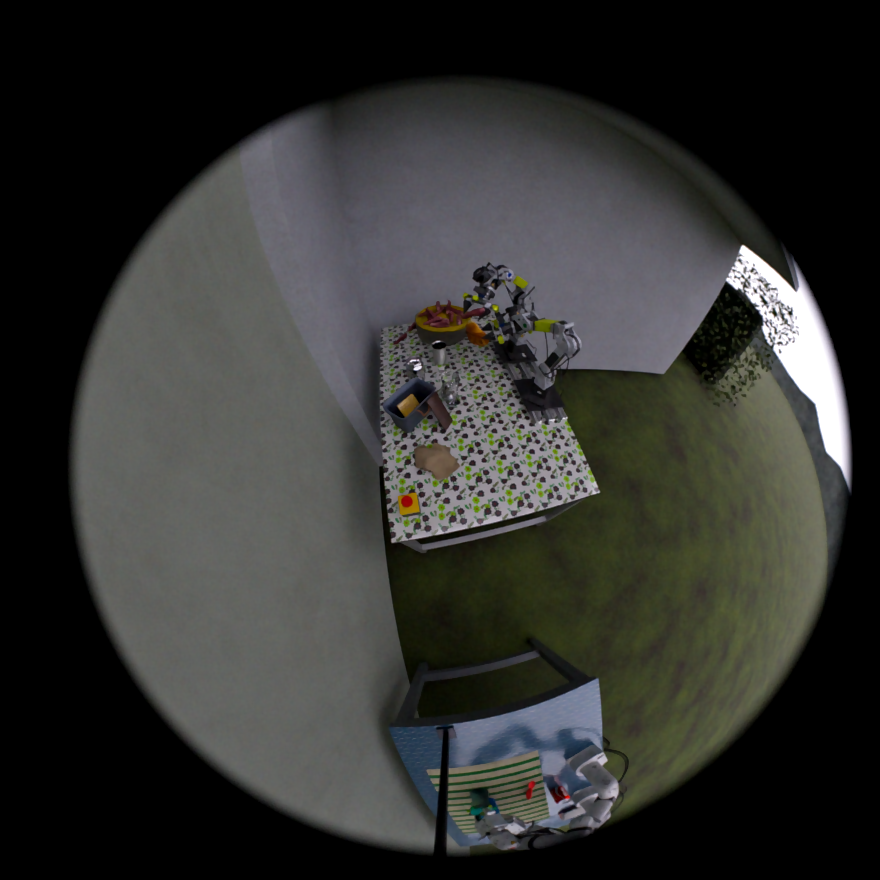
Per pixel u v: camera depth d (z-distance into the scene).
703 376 2.462
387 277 1.130
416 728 0.443
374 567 1.119
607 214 0.715
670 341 1.813
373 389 1.375
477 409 1.032
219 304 0.231
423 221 0.832
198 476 0.232
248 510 0.361
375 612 0.945
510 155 0.436
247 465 0.379
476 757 0.373
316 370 0.773
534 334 1.762
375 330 1.478
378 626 0.920
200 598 0.169
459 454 0.929
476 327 0.902
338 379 0.878
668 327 1.622
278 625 0.337
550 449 0.949
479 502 0.843
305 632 0.419
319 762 0.146
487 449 0.942
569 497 0.855
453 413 1.019
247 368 0.375
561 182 0.569
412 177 0.553
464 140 0.346
